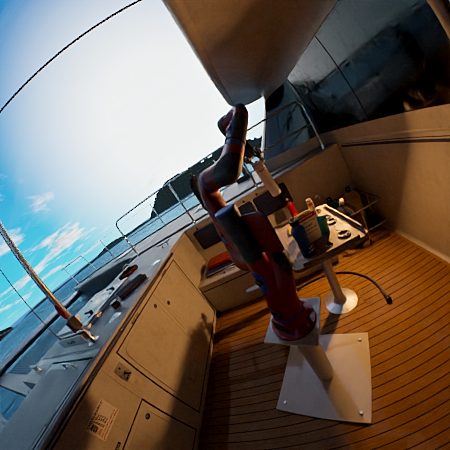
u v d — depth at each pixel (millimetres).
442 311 690
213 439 810
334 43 864
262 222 551
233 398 1025
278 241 558
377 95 872
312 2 709
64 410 431
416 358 620
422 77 536
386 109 880
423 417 388
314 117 1780
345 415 613
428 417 373
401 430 407
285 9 805
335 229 966
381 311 972
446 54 365
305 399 797
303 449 572
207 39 848
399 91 711
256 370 1141
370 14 528
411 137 832
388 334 828
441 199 800
